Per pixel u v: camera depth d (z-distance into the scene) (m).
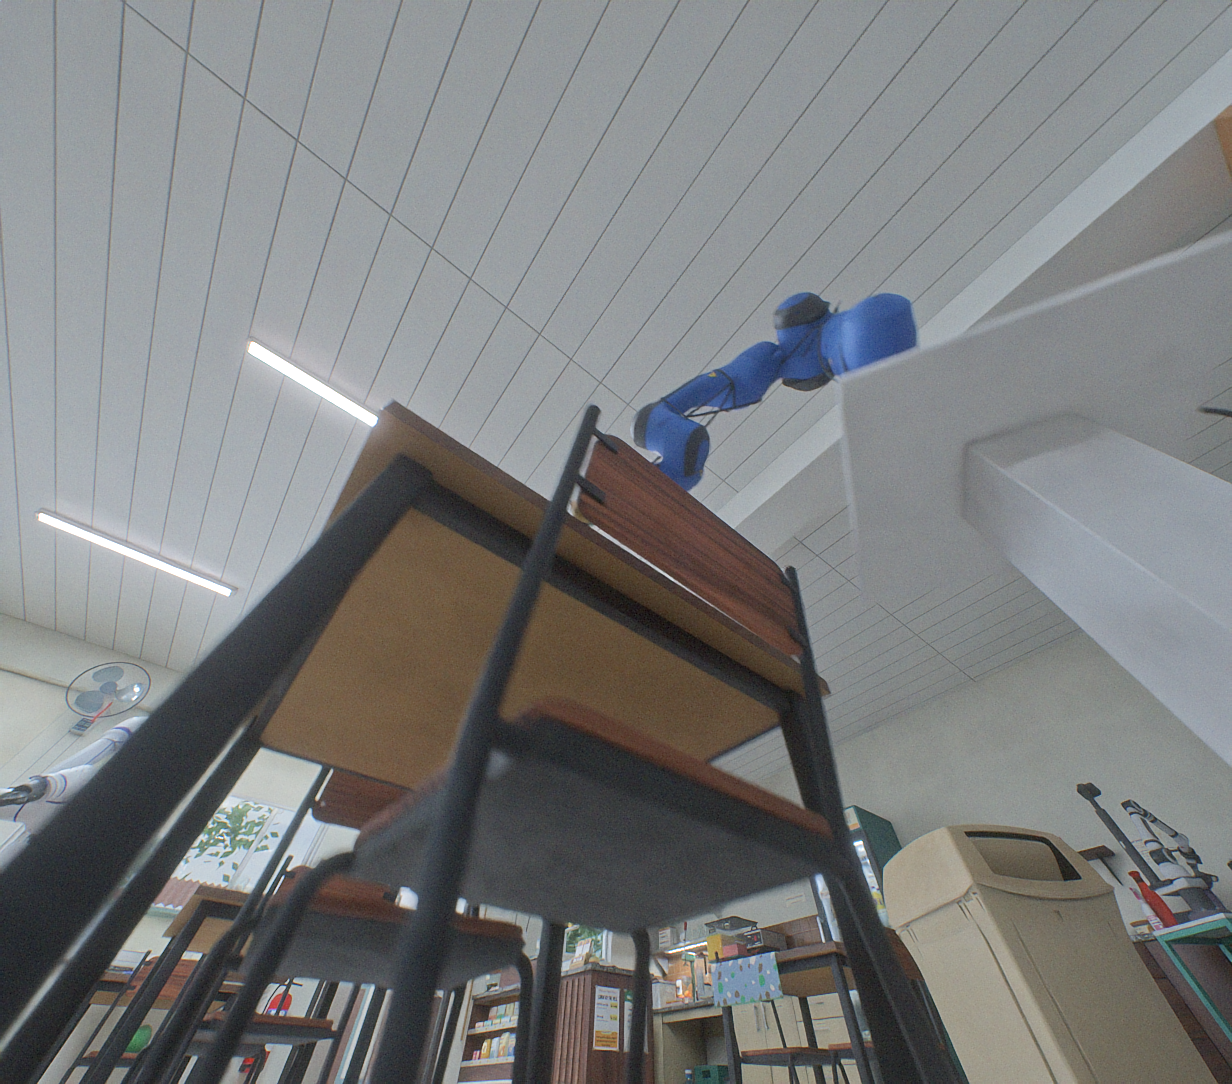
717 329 2.339
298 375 2.437
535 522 0.545
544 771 0.297
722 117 1.838
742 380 0.980
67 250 2.126
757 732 0.773
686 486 0.974
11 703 3.399
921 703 4.489
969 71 1.756
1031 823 3.473
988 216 2.041
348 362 2.444
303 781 4.226
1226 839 2.759
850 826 3.893
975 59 1.736
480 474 0.503
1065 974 1.495
